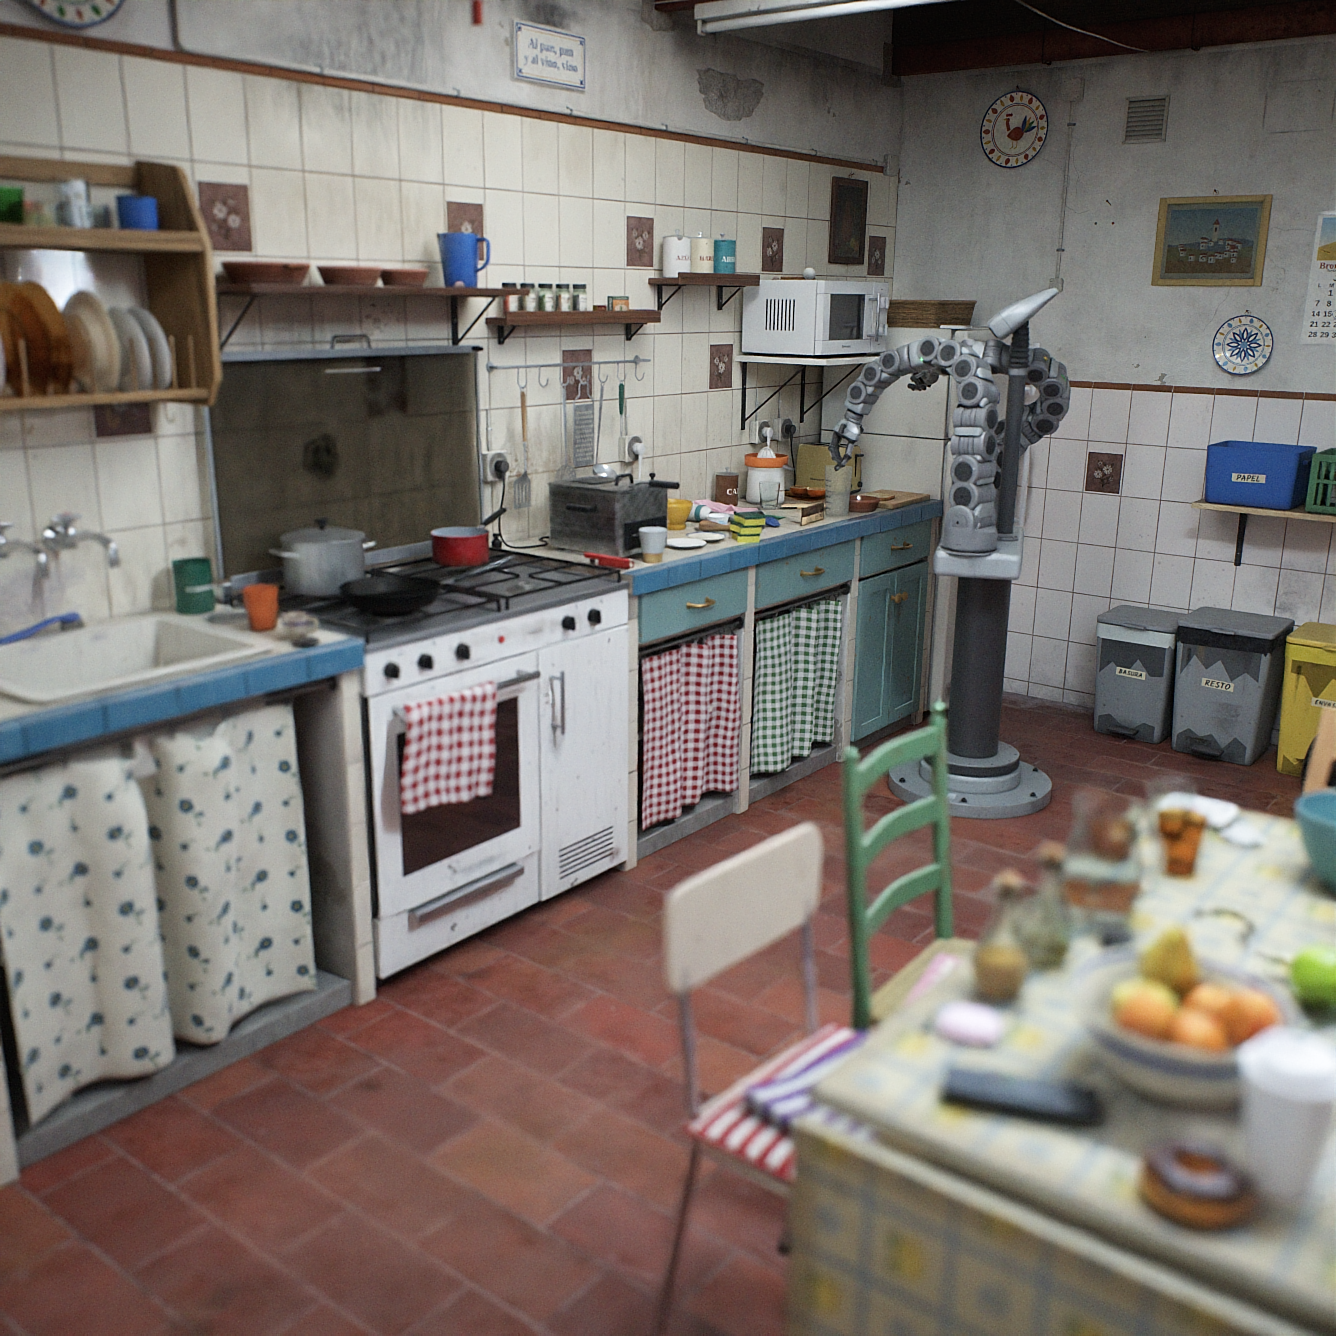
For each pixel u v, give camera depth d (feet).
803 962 6.932
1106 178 16.218
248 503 10.756
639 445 14.189
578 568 12.121
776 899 6.632
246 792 9.079
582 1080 9.237
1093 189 16.340
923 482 16.474
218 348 9.421
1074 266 16.678
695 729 13.168
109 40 9.199
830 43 16.061
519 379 12.924
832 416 17.074
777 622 13.997
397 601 9.940
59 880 8.113
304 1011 9.814
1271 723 16.013
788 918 6.752
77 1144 8.480
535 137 12.528
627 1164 8.353
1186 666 15.765
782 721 14.250
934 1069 5.035
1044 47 15.934
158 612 10.156
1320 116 14.678
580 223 13.209
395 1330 6.997
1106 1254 4.211
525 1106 8.935
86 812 8.067
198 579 10.026
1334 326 14.988
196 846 8.665
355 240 11.125
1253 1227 4.199
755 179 15.359
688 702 13.086
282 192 10.499
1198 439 16.193
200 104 9.825
